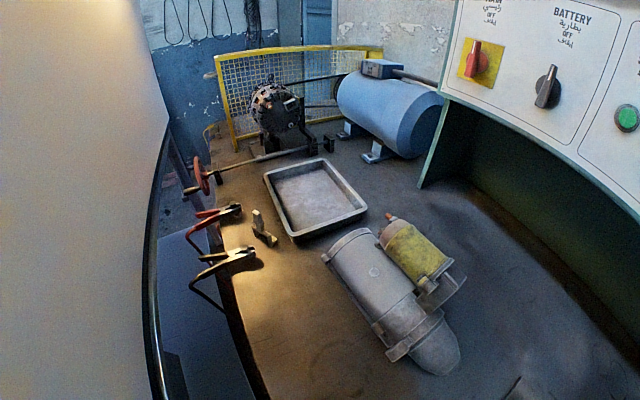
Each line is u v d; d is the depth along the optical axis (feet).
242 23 4.694
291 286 1.074
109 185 0.790
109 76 0.902
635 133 0.273
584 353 0.517
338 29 2.963
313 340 0.860
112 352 0.406
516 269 1.065
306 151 2.085
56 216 0.389
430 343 0.628
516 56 0.634
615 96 0.311
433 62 1.824
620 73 0.264
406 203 1.568
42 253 0.292
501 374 0.624
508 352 0.698
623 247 0.579
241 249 1.096
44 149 0.367
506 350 0.709
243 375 2.013
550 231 1.138
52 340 0.213
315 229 1.241
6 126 0.201
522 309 0.856
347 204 1.540
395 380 0.704
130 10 1.224
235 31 4.752
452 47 0.906
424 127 1.545
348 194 1.546
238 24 4.664
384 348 0.822
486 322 0.849
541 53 0.527
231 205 1.354
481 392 0.586
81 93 0.604
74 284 0.383
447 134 1.396
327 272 1.144
